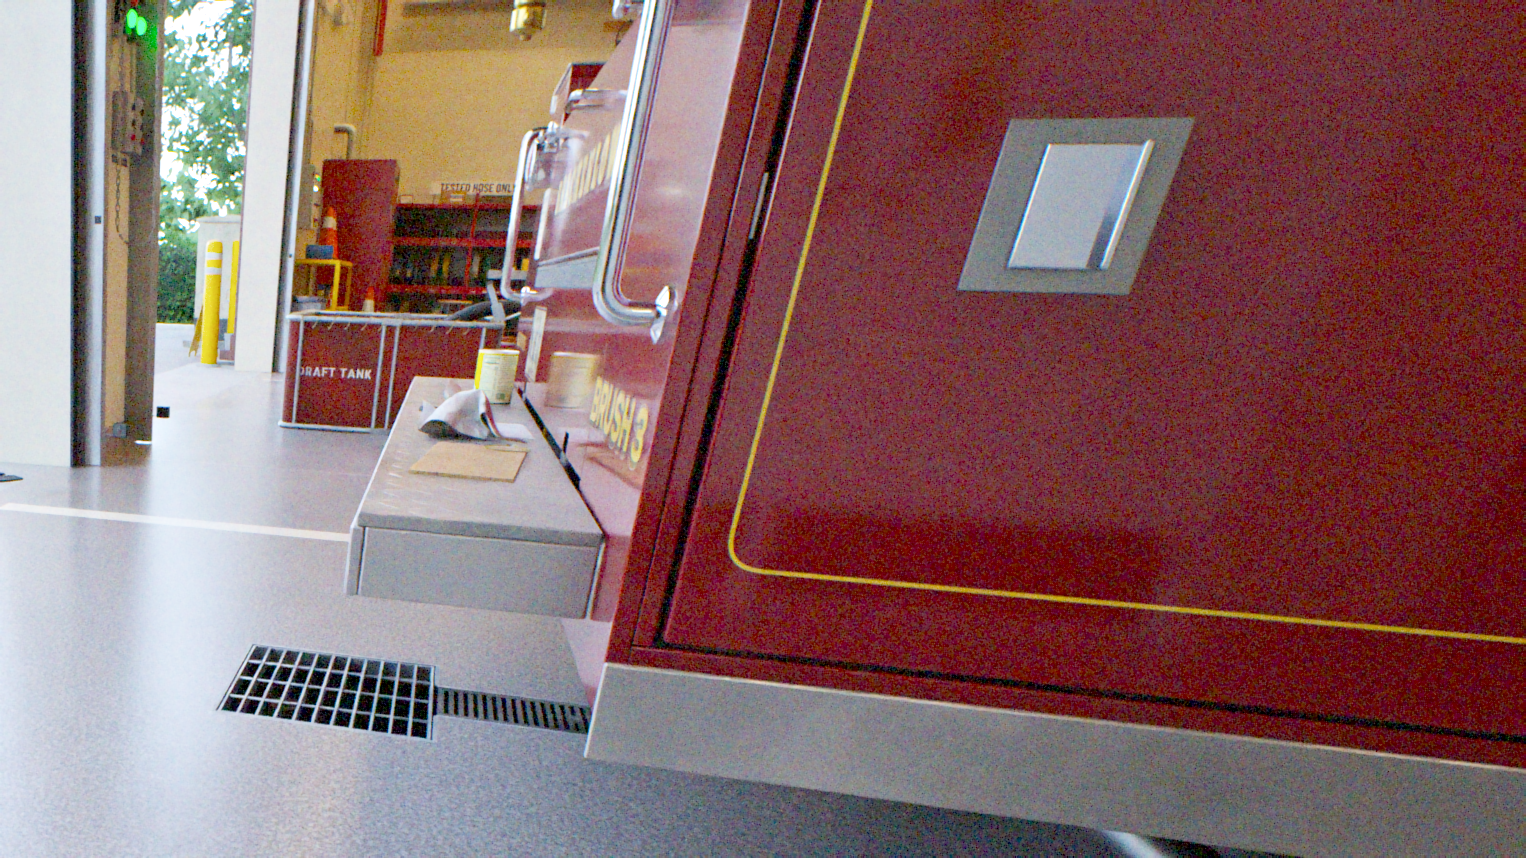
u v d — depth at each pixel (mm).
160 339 12960
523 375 2220
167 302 16494
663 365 829
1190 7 652
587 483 1136
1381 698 756
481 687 2011
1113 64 672
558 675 2086
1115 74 674
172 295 16423
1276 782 791
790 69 736
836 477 802
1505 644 724
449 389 1575
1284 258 683
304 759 1686
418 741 1765
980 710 830
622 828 1499
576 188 1664
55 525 3204
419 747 1742
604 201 1312
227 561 2855
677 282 819
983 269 728
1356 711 763
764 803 1586
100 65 3676
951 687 837
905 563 811
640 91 795
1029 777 838
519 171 2419
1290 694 771
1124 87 675
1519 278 655
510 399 2013
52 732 1757
